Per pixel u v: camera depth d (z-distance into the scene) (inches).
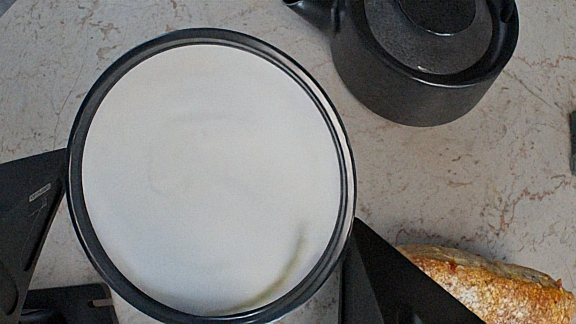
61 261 13.40
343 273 4.27
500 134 12.81
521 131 12.75
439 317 3.15
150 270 3.99
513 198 12.42
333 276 12.58
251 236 3.94
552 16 13.33
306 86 3.57
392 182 12.90
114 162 3.90
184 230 3.93
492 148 12.76
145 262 3.98
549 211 12.19
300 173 3.83
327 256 3.75
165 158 3.81
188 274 3.96
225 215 3.93
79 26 14.99
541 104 12.83
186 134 3.81
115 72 3.67
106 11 14.95
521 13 13.45
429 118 11.76
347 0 10.10
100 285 12.72
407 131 13.12
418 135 13.06
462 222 12.47
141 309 3.82
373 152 13.10
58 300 12.74
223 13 14.37
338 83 13.57
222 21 14.32
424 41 10.58
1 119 14.71
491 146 12.78
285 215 3.87
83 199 3.96
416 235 12.55
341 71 12.67
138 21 14.68
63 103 14.44
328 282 12.56
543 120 12.73
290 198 3.85
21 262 3.02
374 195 12.88
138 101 3.83
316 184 3.84
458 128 12.98
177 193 3.86
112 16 14.87
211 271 3.96
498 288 8.27
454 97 10.17
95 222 4.00
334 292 12.49
